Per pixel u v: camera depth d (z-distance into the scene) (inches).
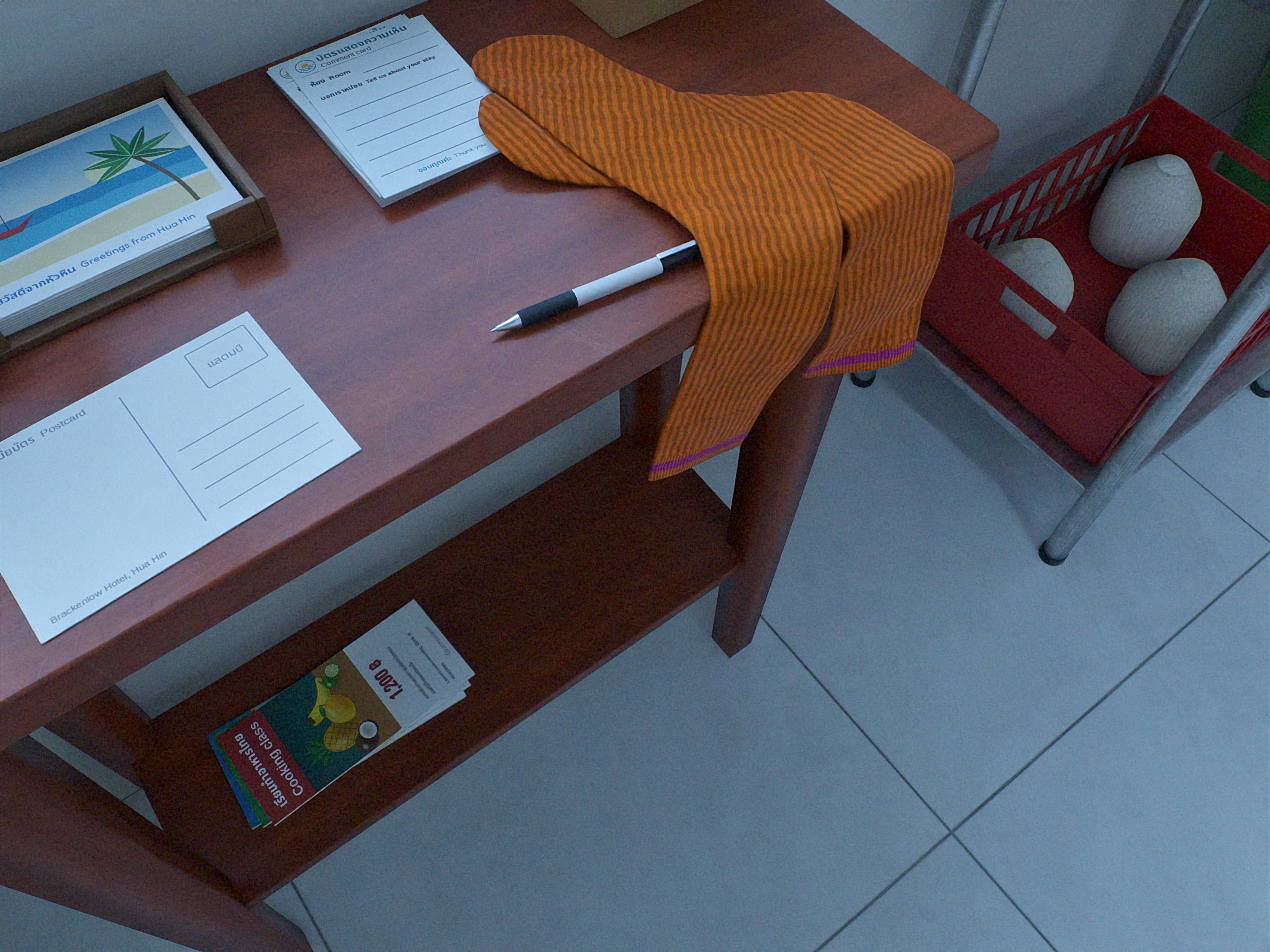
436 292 20.04
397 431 18.28
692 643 48.39
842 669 47.85
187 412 18.36
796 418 31.05
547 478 47.25
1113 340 49.77
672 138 22.11
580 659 37.80
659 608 38.96
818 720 46.52
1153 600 50.06
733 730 46.19
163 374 18.80
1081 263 53.81
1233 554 51.52
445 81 22.84
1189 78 61.60
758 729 46.24
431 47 23.47
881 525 52.01
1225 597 50.22
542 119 21.99
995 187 55.30
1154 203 50.39
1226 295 52.80
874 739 46.10
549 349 19.34
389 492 17.83
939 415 55.74
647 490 41.74
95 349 19.13
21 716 15.92
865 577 50.42
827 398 31.47
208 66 23.42
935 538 51.67
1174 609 49.83
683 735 46.02
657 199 21.04
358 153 21.54
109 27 21.50
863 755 45.70
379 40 23.57
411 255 20.55
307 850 34.04
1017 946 41.64
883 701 47.06
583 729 46.08
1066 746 46.10
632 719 46.37
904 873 43.10
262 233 20.53
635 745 45.74
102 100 21.36
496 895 42.29
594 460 42.47
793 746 45.85
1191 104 64.97
